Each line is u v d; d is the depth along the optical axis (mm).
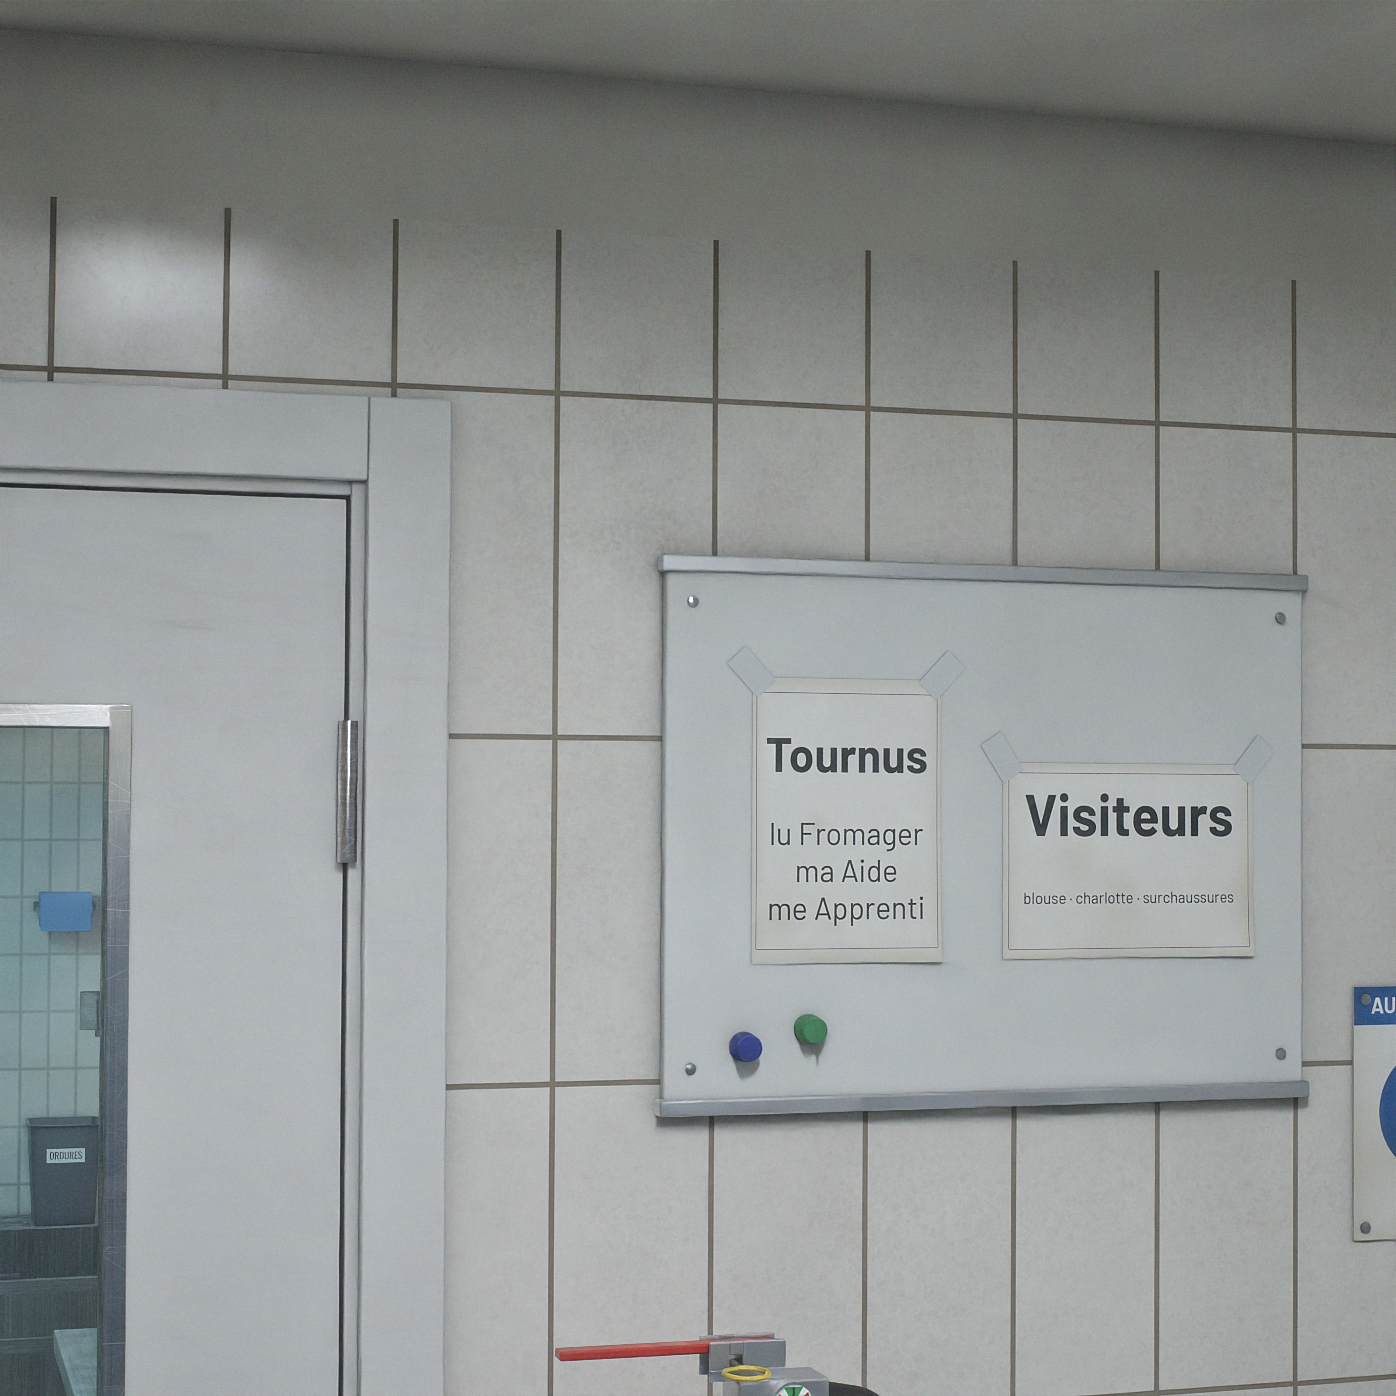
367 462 1912
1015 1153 2048
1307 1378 2113
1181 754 2086
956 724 2033
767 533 2008
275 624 1902
